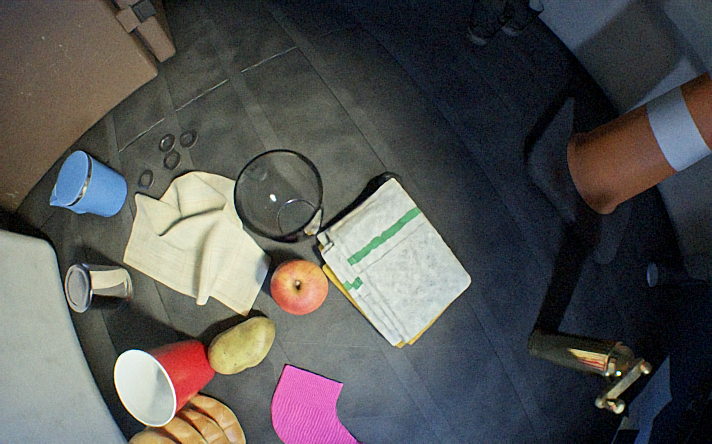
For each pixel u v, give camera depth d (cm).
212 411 28.3
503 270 35.7
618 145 27.0
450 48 44.2
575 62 46.4
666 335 32.4
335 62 42.5
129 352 21.3
